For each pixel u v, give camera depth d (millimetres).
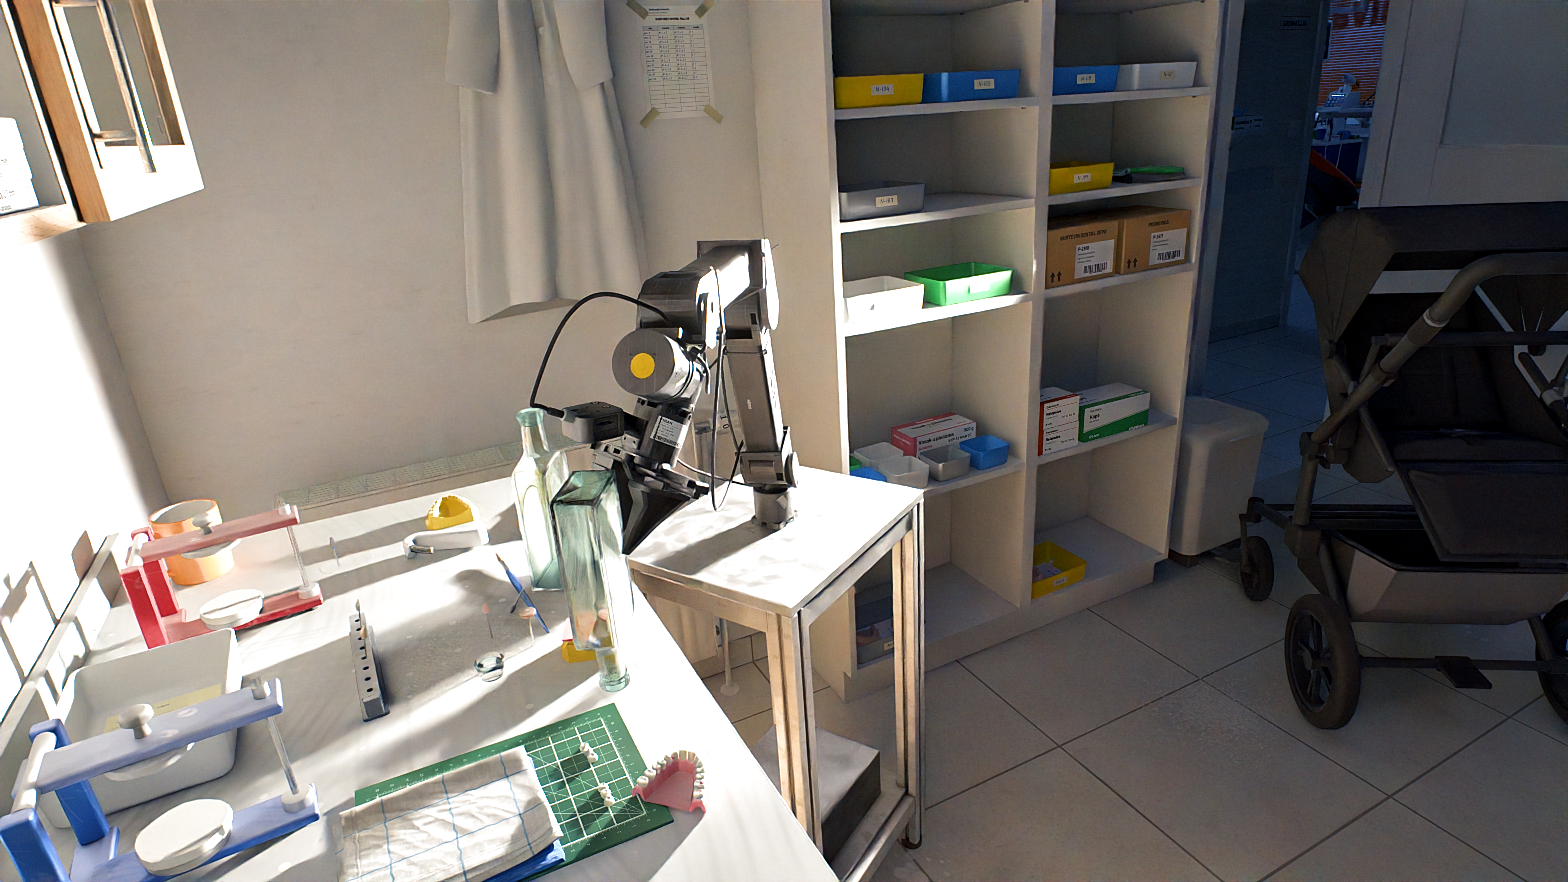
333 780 778
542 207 1589
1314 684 1881
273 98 1437
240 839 690
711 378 1962
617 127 1641
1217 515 2503
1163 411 2293
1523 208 1725
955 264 1981
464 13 1430
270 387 1562
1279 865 1554
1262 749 1830
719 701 2101
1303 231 6421
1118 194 1934
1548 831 1576
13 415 986
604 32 1549
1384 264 1708
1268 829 1631
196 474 1547
